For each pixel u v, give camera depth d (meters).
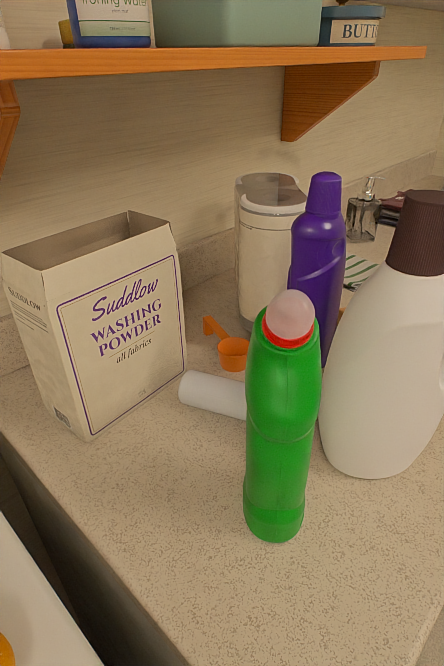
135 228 0.571
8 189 0.569
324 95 0.828
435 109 1.495
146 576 0.395
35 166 0.583
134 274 0.491
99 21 0.406
